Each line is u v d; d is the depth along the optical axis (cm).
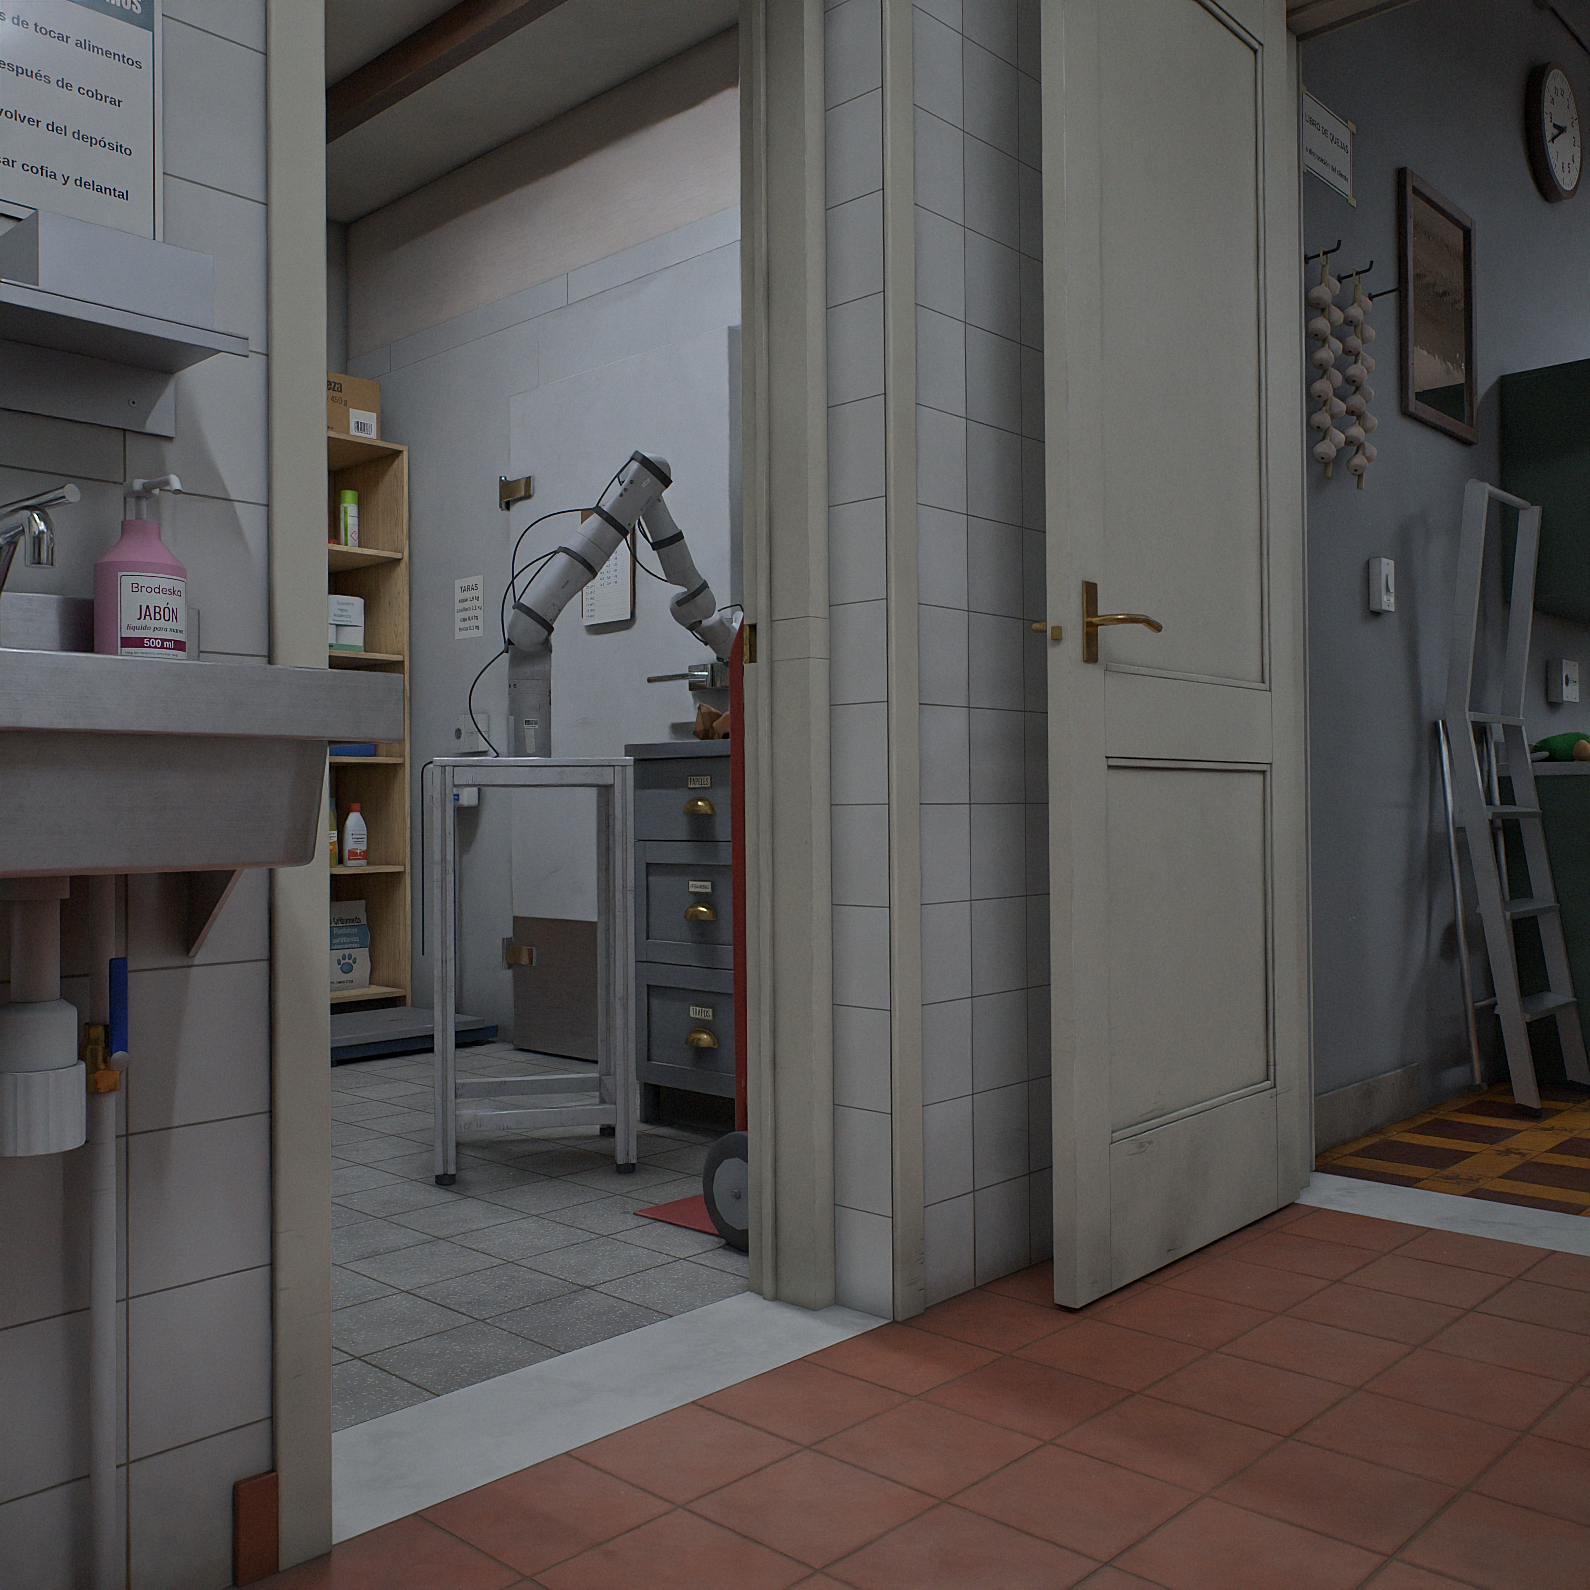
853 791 223.0
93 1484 132.1
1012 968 240.7
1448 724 368.8
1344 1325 214.3
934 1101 225.5
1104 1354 203.7
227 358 146.2
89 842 104.1
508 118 467.4
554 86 447.0
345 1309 224.8
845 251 224.4
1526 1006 366.7
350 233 549.8
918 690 222.0
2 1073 112.2
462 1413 185.5
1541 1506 158.9
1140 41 241.1
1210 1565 147.1
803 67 224.2
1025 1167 242.6
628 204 442.9
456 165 501.0
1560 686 436.7
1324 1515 157.2
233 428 146.5
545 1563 148.5
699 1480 166.5
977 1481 165.8
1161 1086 241.6
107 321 122.8
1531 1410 183.9
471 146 486.8
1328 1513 157.6
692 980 342.1
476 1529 155.7
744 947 260.5
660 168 433.3
